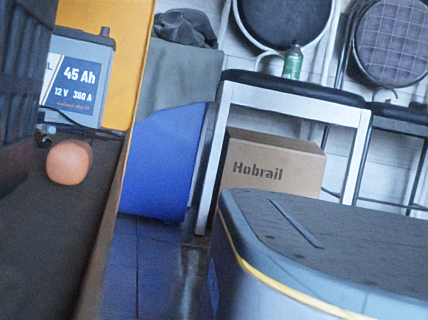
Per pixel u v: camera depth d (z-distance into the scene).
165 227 1.703
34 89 0.379
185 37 1.711
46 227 0.325
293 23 2.039
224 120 1.641
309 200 0.794
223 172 1.743
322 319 0.377
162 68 1.665
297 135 2.245
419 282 0.417
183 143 1.730
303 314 0.386
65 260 0.271
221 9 2.160
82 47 1.205
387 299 0.359
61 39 1.198
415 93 2.292
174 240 1.560
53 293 0.225
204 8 2.151
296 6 2.031
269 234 0.487
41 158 0.610
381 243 0.554
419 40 2.089
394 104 1.735
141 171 1.721
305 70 2.225
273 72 2.208
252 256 0.430
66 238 0.310
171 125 1.720
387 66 2.091
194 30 1.767
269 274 0.409
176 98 1.689
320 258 0.432
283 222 0.564
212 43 1.876
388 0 2.064
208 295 0.625
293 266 0.395
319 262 0.417
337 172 2.281
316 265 0.406
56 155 0.443
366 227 0.642
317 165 1.787
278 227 0.530
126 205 1.725
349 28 2.086
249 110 2.211
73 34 1.199
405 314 0.354
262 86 1.649
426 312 0.352
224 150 1.774
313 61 2.225
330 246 0.487
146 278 1.176
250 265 0.431
